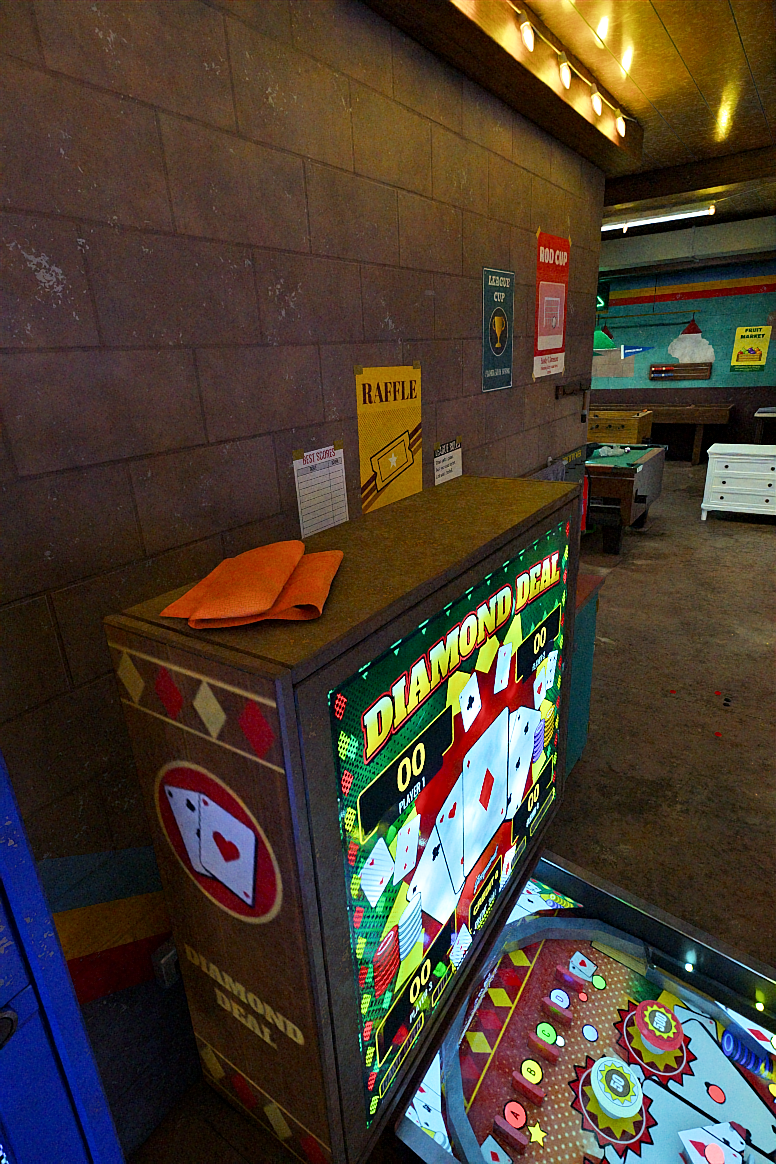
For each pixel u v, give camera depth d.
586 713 2.649
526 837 1.120
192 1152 1.493
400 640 0.626
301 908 0.559
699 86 2.557
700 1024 1.048
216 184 1.259
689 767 2.703
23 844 0.346
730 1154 0.864
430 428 2.118
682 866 2.205
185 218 1.212
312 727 0.525
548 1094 0.944
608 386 9.847
